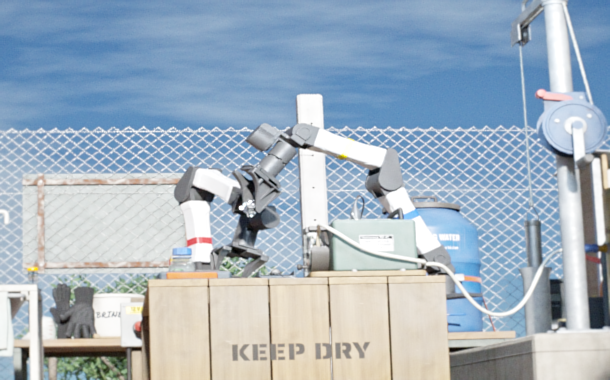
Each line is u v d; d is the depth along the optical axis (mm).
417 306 3263
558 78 3485
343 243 3329
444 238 7210
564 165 3445
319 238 3399
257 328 3217
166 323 3198
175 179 7999
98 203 7947
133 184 7987
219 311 3216
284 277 3303
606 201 3653
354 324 3241
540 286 3701
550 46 3508
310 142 3871
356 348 3230
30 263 7829
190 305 3211
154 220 7961
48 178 7944
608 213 3642
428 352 3246
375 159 3923
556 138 3392
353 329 3238
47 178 7944
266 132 3848
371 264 3327
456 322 7146
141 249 7923
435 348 3249
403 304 3261
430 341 3251
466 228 7290
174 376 3178
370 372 3224
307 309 3236
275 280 3242
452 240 7223
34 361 5474
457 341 7049
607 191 3650
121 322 4217
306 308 3237
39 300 5952
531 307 3696
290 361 3211
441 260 3919
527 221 3748
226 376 3190
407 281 3272
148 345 4059
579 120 3388
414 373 3234
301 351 3217
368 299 3255
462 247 7247
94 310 7092
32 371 5466
